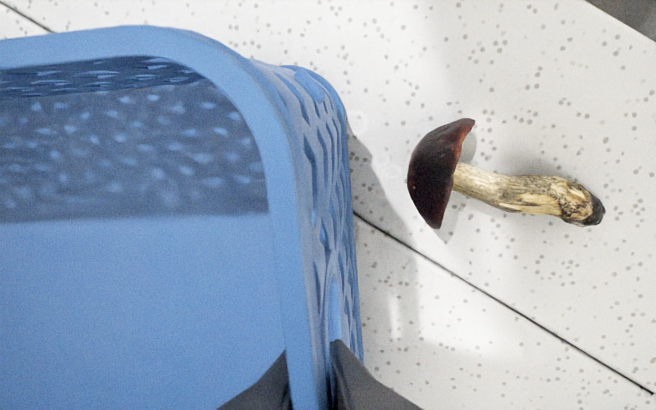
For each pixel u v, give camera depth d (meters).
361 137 0.180
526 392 0.194
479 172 0.156
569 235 0.176
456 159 0.143
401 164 0.180
